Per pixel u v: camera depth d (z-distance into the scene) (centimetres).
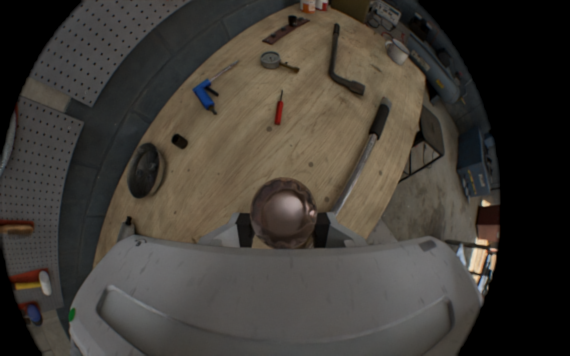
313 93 33.6
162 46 26.1
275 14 37.1
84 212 35.8
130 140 40.3
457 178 73.1
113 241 44.8
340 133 32.0
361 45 30.1
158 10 14.8
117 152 38.3
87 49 9.1
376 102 29.8
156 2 12.4
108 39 11.8
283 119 34.8
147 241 7.5
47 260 19.6
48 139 12.2
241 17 33.1
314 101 33.5
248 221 10.4
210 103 36.2
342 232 8.0
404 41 30.4
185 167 39.1
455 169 74.4
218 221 36.6
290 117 34.5
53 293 22.0
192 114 39.8
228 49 39.3
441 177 84.6
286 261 5.8
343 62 31.8
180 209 38.7
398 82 27.4
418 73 23.9
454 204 75.5
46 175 15.1
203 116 39.0
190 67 39.1
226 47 39.6
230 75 38.3
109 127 30.5
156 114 42.7
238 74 37.8
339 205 29.4
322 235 9.4
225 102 37.9
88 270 47.3
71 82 11.0
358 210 30.6
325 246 9.7
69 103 14.4
